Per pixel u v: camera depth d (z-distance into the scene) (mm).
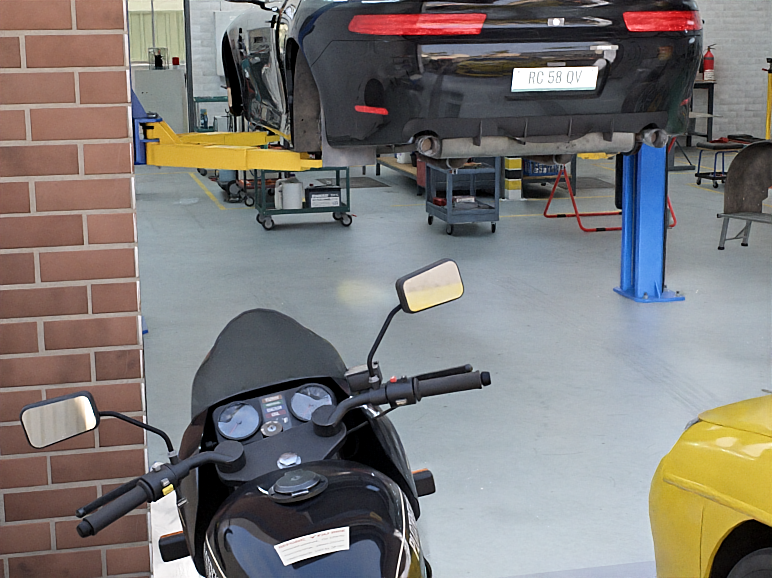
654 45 5927
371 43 5824
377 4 5812
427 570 2697
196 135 8139
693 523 3315
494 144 6048
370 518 2286
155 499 2471
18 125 3304
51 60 3293
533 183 14426
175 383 6769
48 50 3287
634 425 5998
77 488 3504
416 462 5540
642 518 4902
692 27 6121
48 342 3417
